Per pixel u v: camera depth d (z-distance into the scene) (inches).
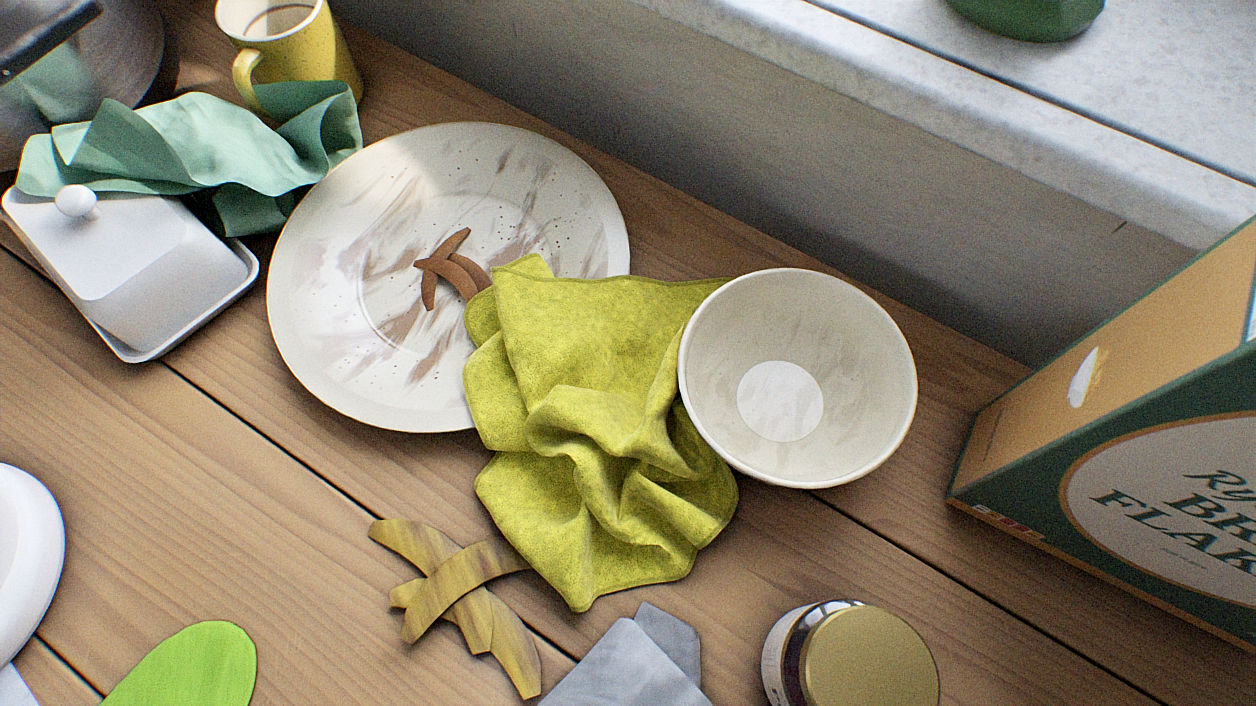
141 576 16.79
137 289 17.62
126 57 20.50
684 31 18.70
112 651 16.08
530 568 16.84
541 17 21.55
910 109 15.02
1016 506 15.62
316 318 19.01
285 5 21.63
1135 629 16.20
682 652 15.45
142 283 17.65
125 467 17.95
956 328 22.38
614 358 18.52
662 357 19.05
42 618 16.40
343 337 18.89
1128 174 13.60
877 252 21.55
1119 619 16.29
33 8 17.31
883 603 16.46
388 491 17.65
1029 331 20.56
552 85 24.14
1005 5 14.65
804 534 17.15
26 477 17.32
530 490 17.40
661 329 19.19
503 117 22.97
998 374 18.96
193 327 19.11
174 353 19.33
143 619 16.38
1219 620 15.33
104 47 19.75
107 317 17.44
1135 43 15.06
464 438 18.25
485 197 21.28
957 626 16.24
